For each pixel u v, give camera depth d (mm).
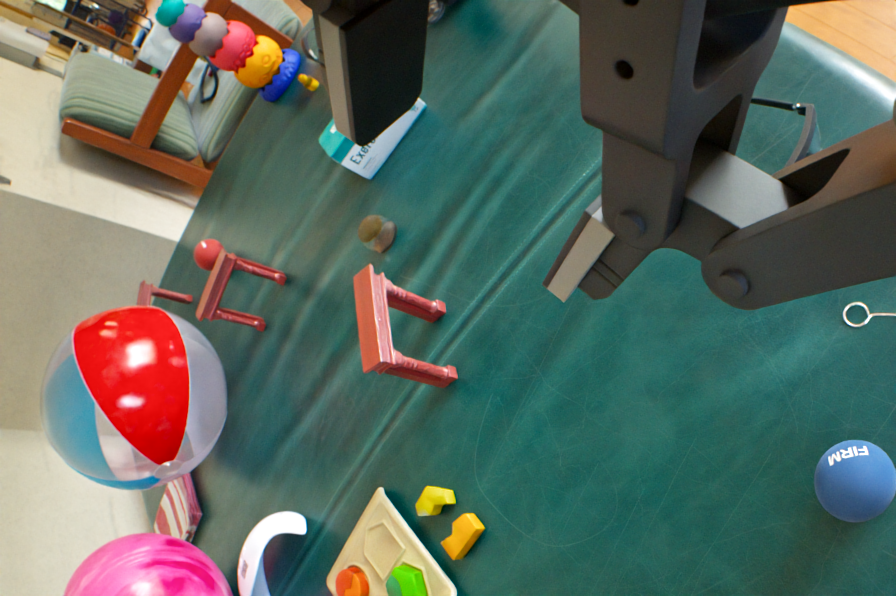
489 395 549
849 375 410
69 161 776
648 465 483
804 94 406
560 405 516
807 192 75
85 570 552
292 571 710
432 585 573
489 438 552
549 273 106
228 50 621
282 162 740
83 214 757
